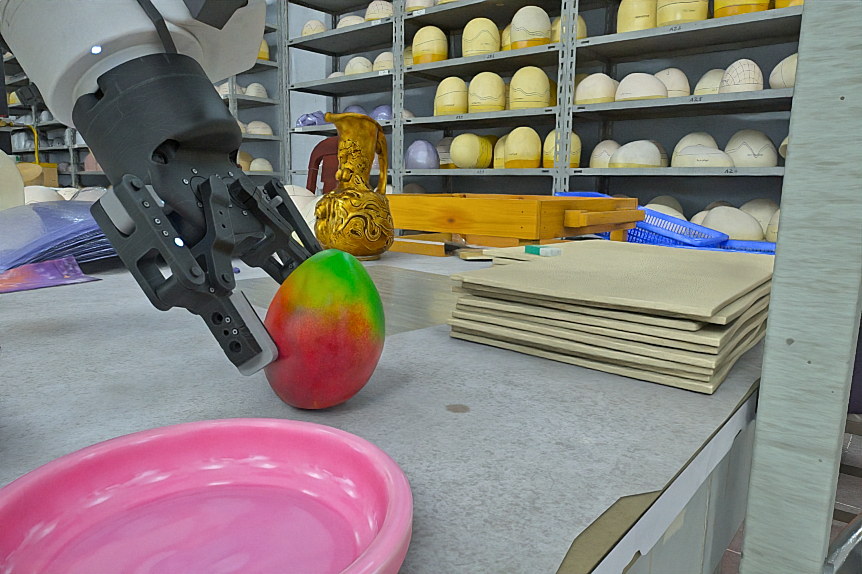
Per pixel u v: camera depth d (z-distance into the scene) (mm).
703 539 361
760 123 2645
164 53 307
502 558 196
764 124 2635
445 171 3118
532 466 260
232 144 338
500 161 3131
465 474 252
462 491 238
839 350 312
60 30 289
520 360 418
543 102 2783
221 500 212
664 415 321
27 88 307
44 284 677
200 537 190
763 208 2374
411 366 400
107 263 870
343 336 283
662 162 2721
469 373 387
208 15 308
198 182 313
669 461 267
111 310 558
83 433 287
